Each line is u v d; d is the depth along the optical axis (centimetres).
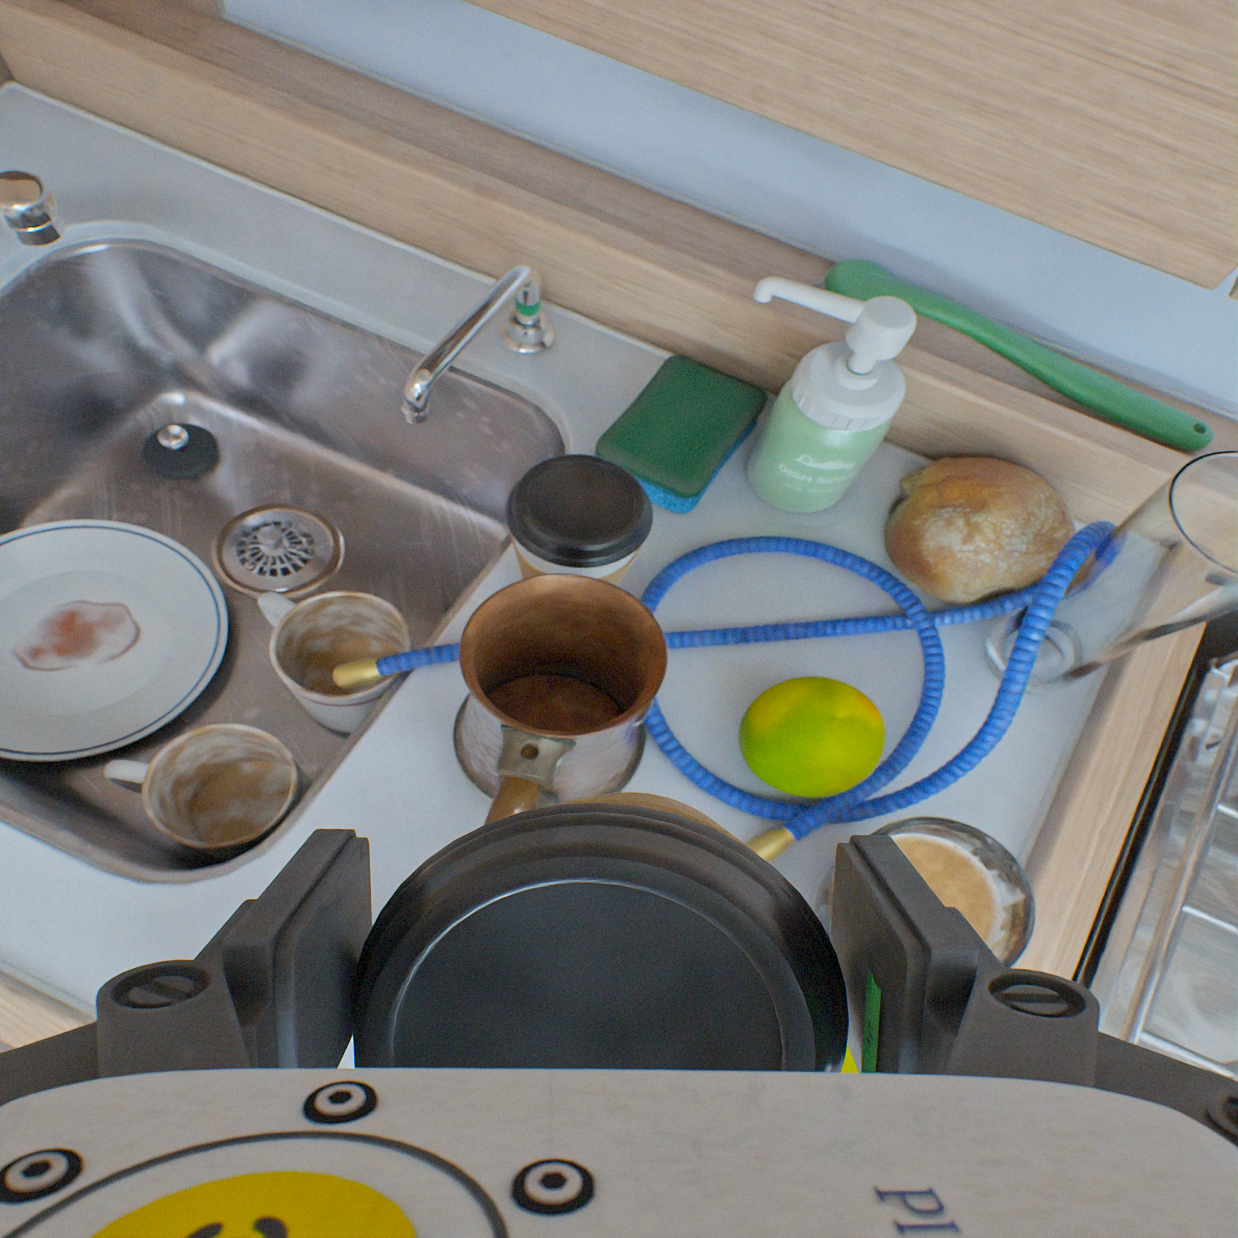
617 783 50.1
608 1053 13.0
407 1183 6.6
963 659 57.1
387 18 62.5
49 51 63.7
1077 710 56.5
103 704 67.9
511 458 68.6
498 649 44.8
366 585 73.9
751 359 61.4
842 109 36.3
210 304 67.9
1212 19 29.0
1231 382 60.0
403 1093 7.8
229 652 70.7
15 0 61.8
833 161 58.1
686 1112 7.6
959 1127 7.5
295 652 66.4
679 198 64.9
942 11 31.9
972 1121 7.6
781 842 49.5
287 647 64.6
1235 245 34.6
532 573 49.6
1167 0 29.0
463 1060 13.1
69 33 61.4
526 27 58.8
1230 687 57.9
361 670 53.4
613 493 47.1
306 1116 7.5
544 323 61.8
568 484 47.0
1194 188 33.5
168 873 49.3
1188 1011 54.9
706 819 16.8
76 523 71.9
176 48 66.3
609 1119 7.5
